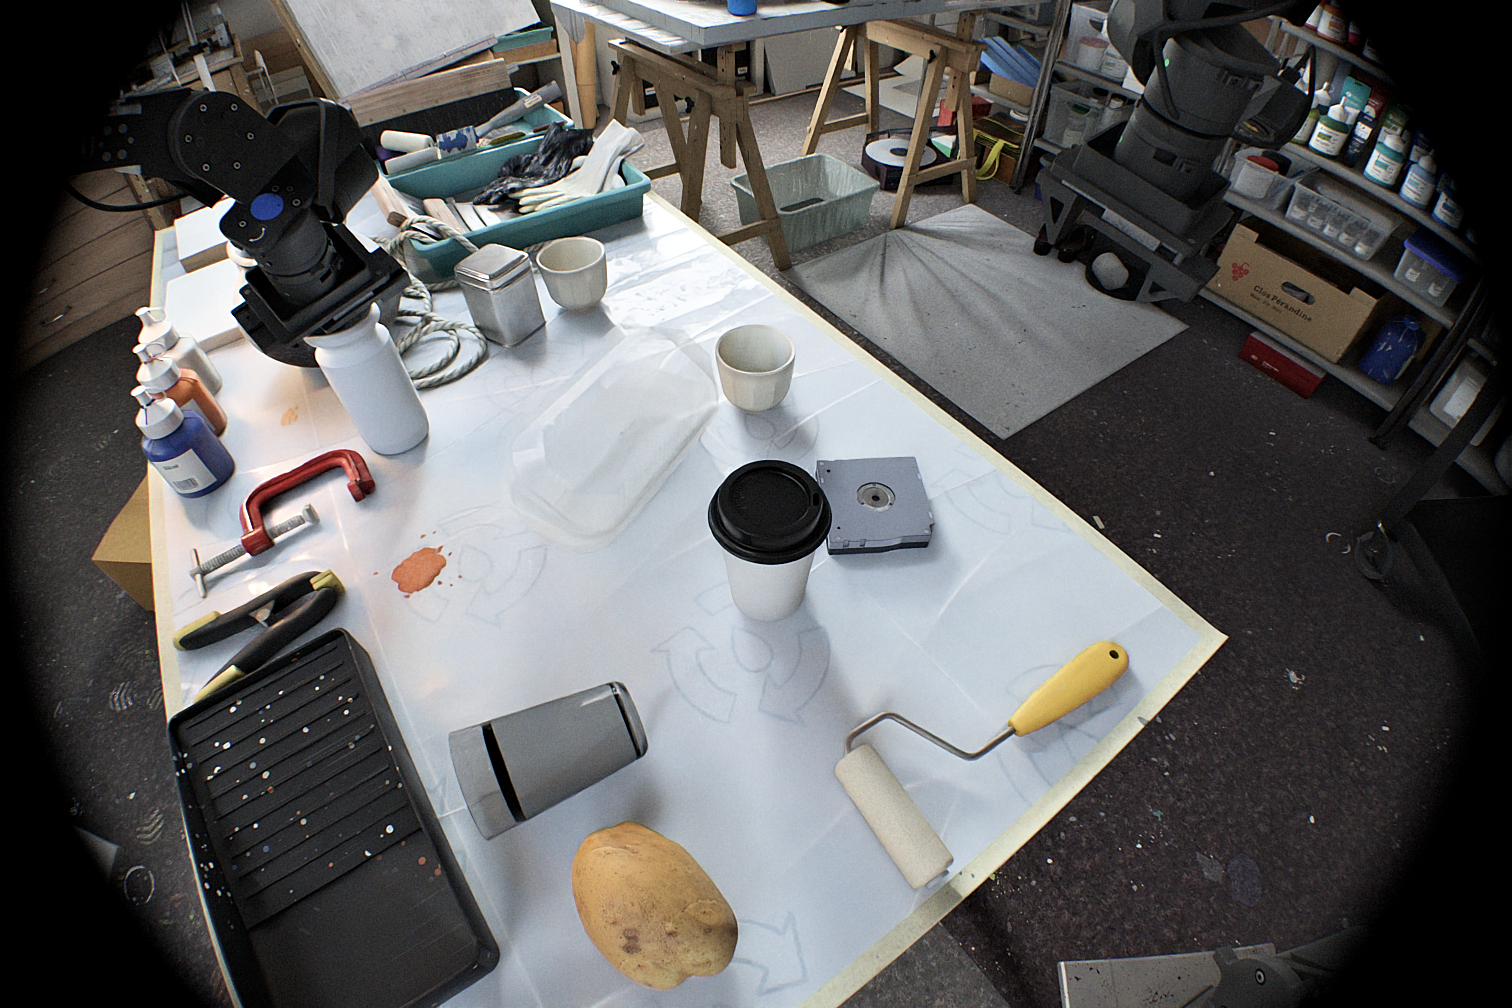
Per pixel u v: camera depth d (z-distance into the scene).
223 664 0.535
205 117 0.346
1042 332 2.059
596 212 0.998
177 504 0.655
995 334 2.051
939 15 3.909
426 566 0.605
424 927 0.410
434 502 0.659
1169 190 0.372
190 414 0.637
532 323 0.835
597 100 3.398
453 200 1.093
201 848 0.404
